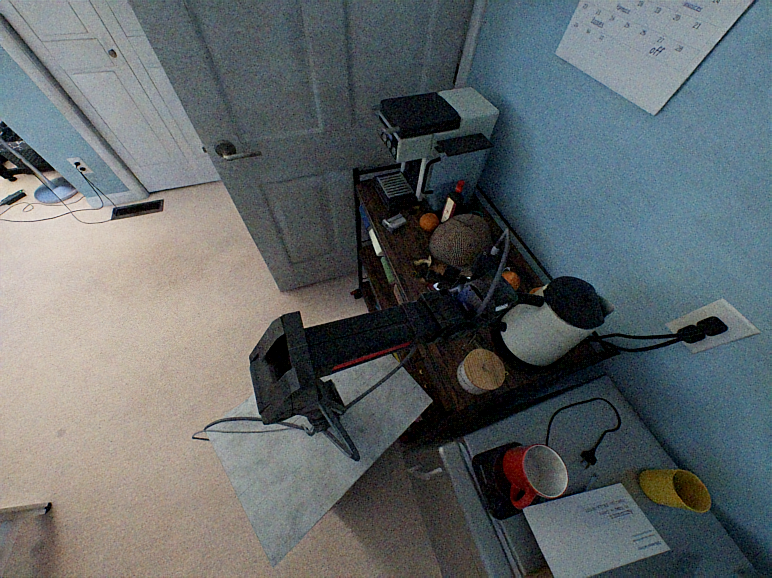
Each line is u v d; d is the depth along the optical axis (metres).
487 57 0.860
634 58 0.519
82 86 1.562
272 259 1.472
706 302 0.519
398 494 1.229
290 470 0.603
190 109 0.828
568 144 0.689
